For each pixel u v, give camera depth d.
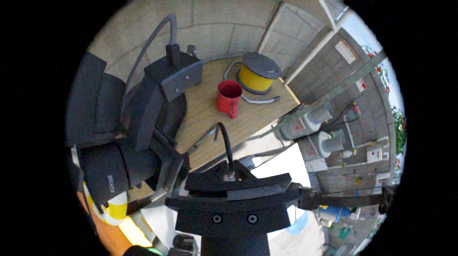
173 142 0.118
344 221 0.595
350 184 0.661
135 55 0.152
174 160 0.102
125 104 0.172
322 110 0.673
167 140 0.116
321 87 0.758
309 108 0.523
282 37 0.426
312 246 0.862
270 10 0.198
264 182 0.067
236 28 0.291
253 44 0.439
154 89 0.052
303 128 0.918
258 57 0.347
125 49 0.095
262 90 0.423
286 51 0.608
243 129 0.369
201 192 0.073
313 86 0.843
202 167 1.009
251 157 1.014
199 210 0.052
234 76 0.433
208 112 0.356
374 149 0.265
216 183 0.070
